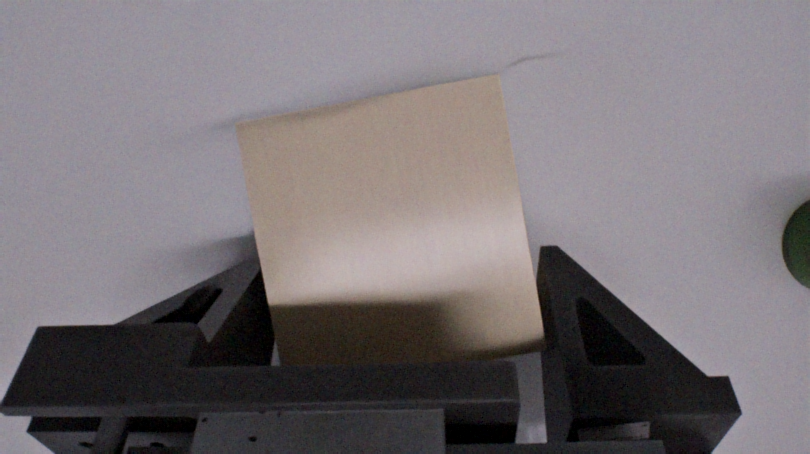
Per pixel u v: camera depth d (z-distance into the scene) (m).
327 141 0.136
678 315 0.199
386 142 0.136
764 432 0.201
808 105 0.196
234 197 0.200
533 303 0.137
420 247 0.137
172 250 0.201
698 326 0.199
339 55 0.197
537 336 0.137
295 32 0.197
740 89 0.196
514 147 0.198
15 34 0.199
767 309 0.199
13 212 0.201
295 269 0.137
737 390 0.200
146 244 0.201
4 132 0.200
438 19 0.196
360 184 0.136
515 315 0.137
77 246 0.201
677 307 0.199
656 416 0.113
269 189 0.137
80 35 0.198
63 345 0.106
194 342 0.106
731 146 0.197
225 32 0.198
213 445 0.094
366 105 0.136
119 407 0.098
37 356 0.105
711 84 0.196
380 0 0.196
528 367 0.201
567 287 0.137
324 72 0.198
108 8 0.198
